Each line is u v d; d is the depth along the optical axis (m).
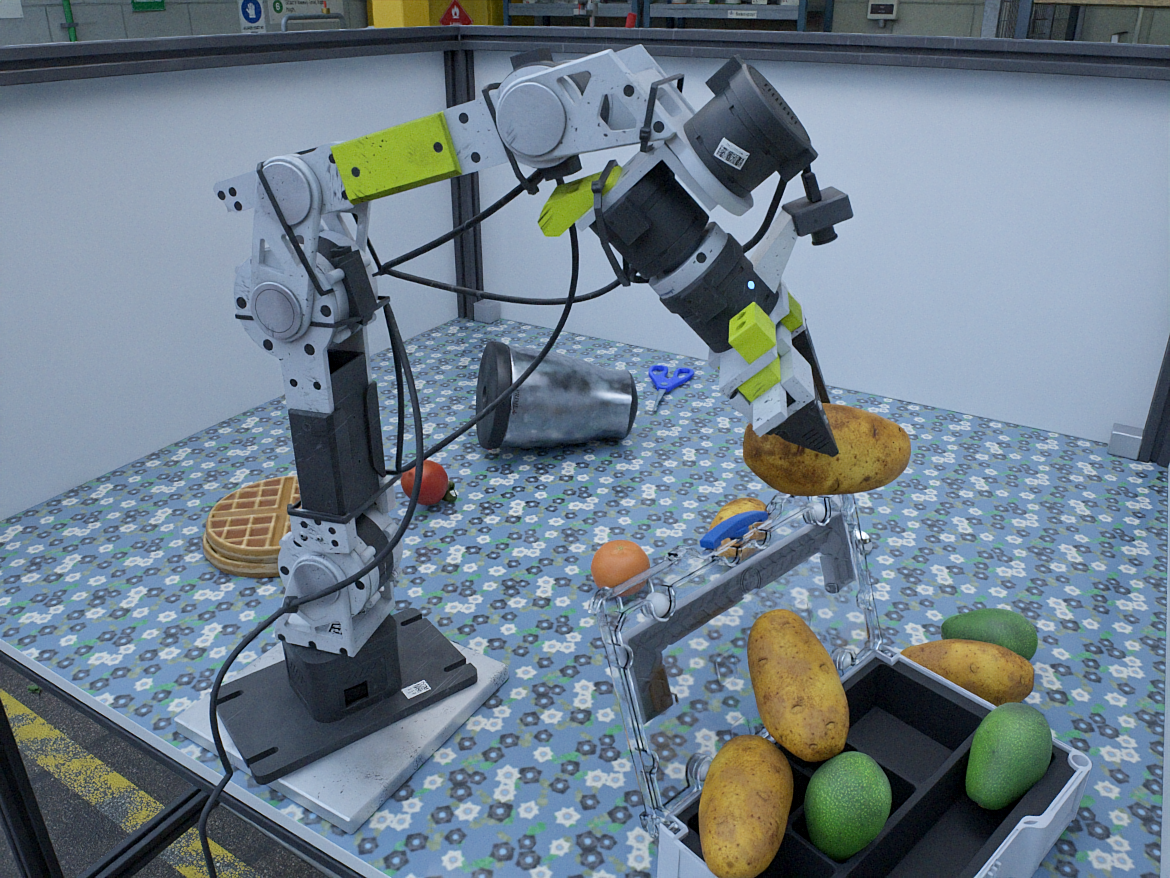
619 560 0.970
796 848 0.646
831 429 0.609
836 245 1.444
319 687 0.762
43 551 1.066
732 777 0.632
